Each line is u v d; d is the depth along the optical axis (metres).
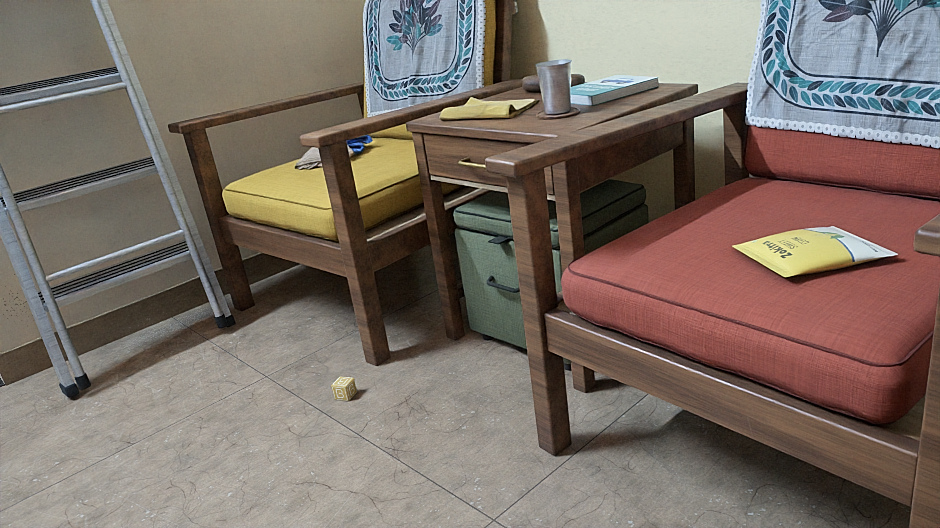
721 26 1.648
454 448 1.403
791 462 1.238
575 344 1.187
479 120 1.519
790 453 0.923
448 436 1.441
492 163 1.126
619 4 1.820
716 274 1.031
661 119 1.292
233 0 2.143
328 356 1.823
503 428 1.441
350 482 1.350
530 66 2.109
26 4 1.790
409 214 1.842
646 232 1.218
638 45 1.823
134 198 2.057
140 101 1.862
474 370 1.663
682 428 1.364
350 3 2.415
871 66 1.208
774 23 1.336
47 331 1.747
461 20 1.948
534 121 1.435
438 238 1.698
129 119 2.007
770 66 1.351
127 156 2.022
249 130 2.256
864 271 0.975
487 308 1.703
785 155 1.360
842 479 1.185
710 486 1.211
